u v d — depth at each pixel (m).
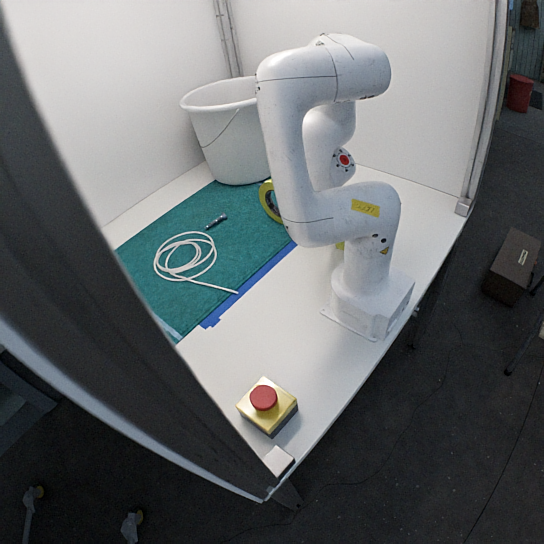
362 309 0.570
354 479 1.058
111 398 0.123
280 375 0.587
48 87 0.657
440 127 0.768
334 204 0.445
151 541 0.950
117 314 0.110
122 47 0.748
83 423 1.308
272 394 0.483
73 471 1.149
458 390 1.218
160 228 0.921
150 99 0.902
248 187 1.003
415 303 0.651
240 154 0.916
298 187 0.412
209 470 0.231
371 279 0.550
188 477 1.127
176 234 0.892
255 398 0.482
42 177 0.072
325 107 0.478
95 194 0.914
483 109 0.625
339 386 0.558
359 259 0.525
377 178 0.968
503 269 1.404
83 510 1.029
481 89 0.596
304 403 0.545
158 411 0.151
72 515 1.010
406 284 0.593
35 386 1.261
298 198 0.420
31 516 0.942
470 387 1.215
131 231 0.941
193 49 0.914
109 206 0.970
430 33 0.608
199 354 0.636
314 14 0.752
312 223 0.440
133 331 0.119
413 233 0.789
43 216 0.076
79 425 1.301
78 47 0.658
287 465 0.445
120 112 0.852
